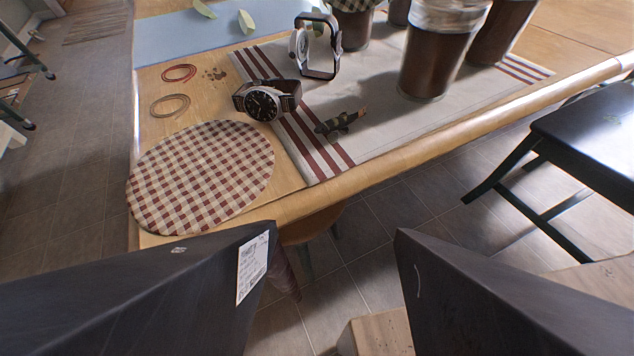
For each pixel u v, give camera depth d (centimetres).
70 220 110.7
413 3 23.0
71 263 98.1
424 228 99.1
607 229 94.7
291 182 23.0
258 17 48.2
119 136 145.3
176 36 44.7
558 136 64.8
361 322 17.7
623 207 59.0
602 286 18.3
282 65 36.4
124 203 114.9
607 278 18.6
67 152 139.1
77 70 199.8
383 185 113.2
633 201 57.0
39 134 150.6
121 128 149.8
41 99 175.4
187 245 5.9
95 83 185.2
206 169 24.4
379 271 89.7
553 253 90.3
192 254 5.2
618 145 61.8
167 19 50.3
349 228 100.9
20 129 154.8
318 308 83.4
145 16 52.9
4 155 140.4
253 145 26.2
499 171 83.9
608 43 35.4
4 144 132.8
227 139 27.0
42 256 100.7
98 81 186.8
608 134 64.2
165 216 21.3
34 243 104.6
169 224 20.8
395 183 113.5
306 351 76.2
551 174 111.9
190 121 29.6
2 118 141.8
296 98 27.2
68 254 100.6
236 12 50.6
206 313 5.2
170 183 23.6
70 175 127.9
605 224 96.0
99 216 111.2
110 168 129.5
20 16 249.7
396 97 30.0
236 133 27.5
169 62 39.2
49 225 109.7
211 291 5.3
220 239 6.7
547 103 30.0
